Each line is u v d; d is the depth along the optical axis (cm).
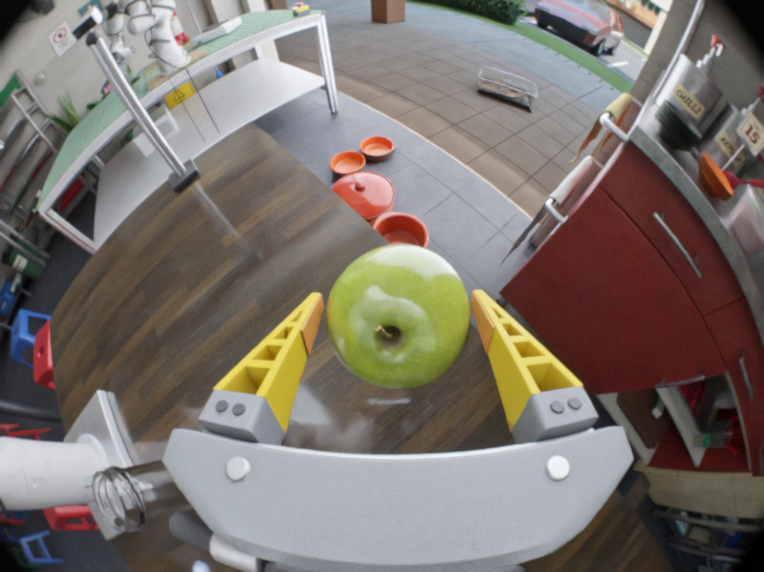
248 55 178.9
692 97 17.2
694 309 28.6
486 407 25.2
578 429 5.6
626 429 67.9
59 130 91.4
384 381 11.8
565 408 5.8
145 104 69.5
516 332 9.4
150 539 17.4
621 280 44.7
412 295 10.9
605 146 56.2
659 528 49.0
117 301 31.2
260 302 30.3
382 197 112.2
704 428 33.9
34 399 81.5
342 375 27.1
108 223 104.7
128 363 27.5
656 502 56.2
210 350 28.3
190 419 25.1
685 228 25.0
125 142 167.9
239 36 82.2
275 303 30.2
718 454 26.2
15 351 54.2
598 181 38.8
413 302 10.9
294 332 10.0
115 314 30.4
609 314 52.8
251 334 28.9
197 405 25.8
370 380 12.1
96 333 29.2
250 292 30.9
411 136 143.7
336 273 31.4
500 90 167.1
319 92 170.9
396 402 25.9
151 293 31.5
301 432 24.9
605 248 44.7
